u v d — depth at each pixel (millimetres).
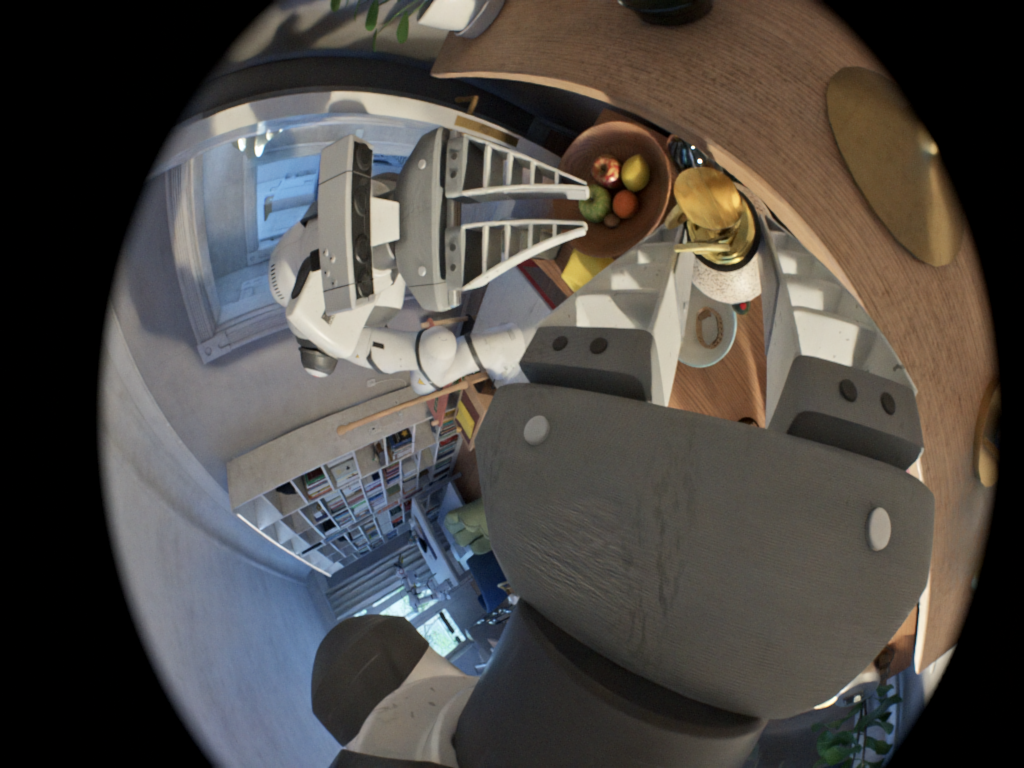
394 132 1571
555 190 119
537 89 545
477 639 3681
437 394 1438
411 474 2902
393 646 97
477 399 1549
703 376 475
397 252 138
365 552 3608
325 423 1714
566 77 91
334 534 2429
